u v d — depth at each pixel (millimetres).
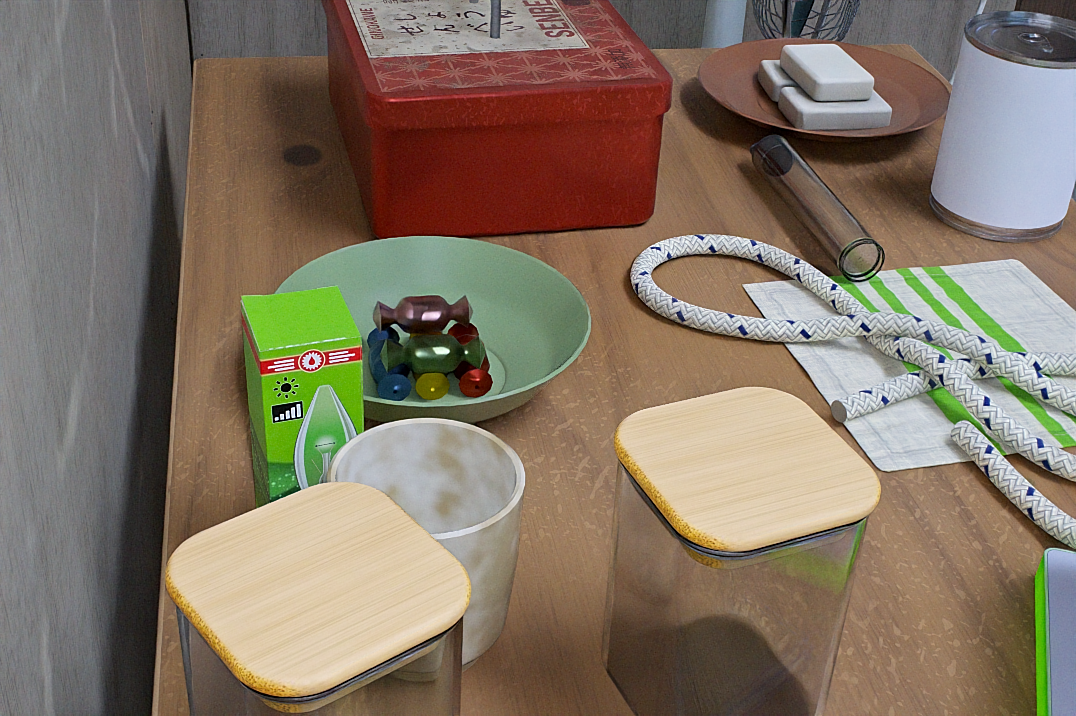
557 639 548
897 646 553
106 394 644
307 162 886
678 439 476
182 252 787
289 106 956
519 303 712
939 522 618
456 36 828
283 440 532
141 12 928
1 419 409
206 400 669
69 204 564
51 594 474
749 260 807
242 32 1436
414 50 807
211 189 849
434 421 529
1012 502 628
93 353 609
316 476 546
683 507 446
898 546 603
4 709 391
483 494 537
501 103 765
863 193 885
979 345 697
